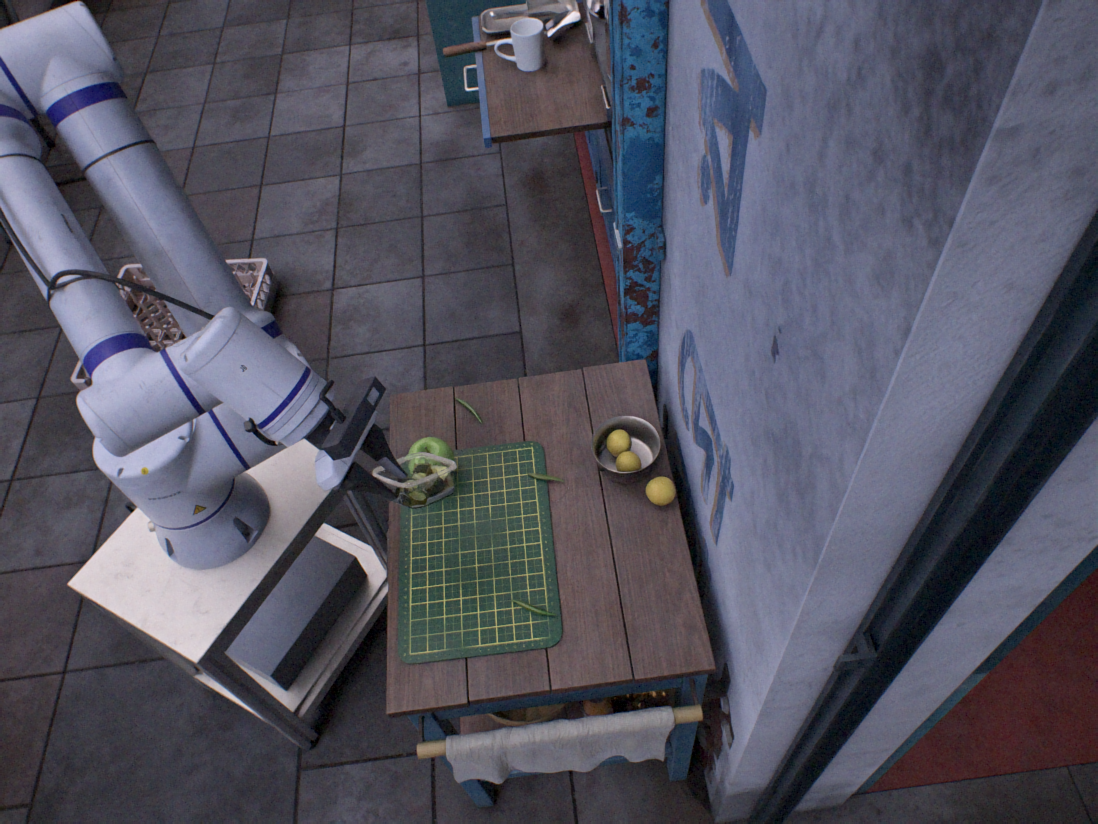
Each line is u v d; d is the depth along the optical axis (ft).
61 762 6.176
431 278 8.877
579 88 6.485
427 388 8.001
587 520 4.264
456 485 4.442
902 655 2.848
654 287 4.677
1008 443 1.747
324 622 5.977
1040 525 2.295
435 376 8.078
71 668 6.606
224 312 3.258
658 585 4.024
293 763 6.035
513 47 6.909
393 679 3.858
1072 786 5.531
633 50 3.511
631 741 3.961
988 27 1.175
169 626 4.633
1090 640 6.081
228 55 11.909
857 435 1.910
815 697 3.414
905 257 1.537
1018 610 2.833
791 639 2.820
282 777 5.983
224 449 4.363
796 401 2.355
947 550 2.122
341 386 8.102
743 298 2.806
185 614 4.668
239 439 4.383
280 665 5.649
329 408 3.343
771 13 2.111
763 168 2.366
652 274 4.593
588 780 5.802
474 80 10.454
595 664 3.821
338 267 9.101
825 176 1.889
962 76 1.260
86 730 6.303
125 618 4.684
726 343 3.167
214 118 11.001
